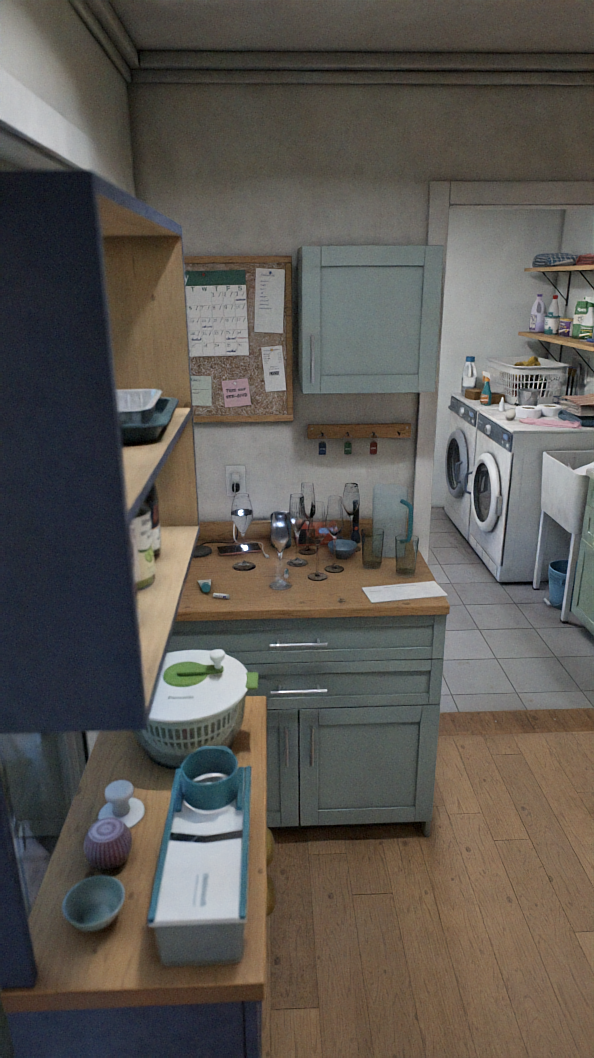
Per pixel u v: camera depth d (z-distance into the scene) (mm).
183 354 1309
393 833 2383
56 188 614
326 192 2195
